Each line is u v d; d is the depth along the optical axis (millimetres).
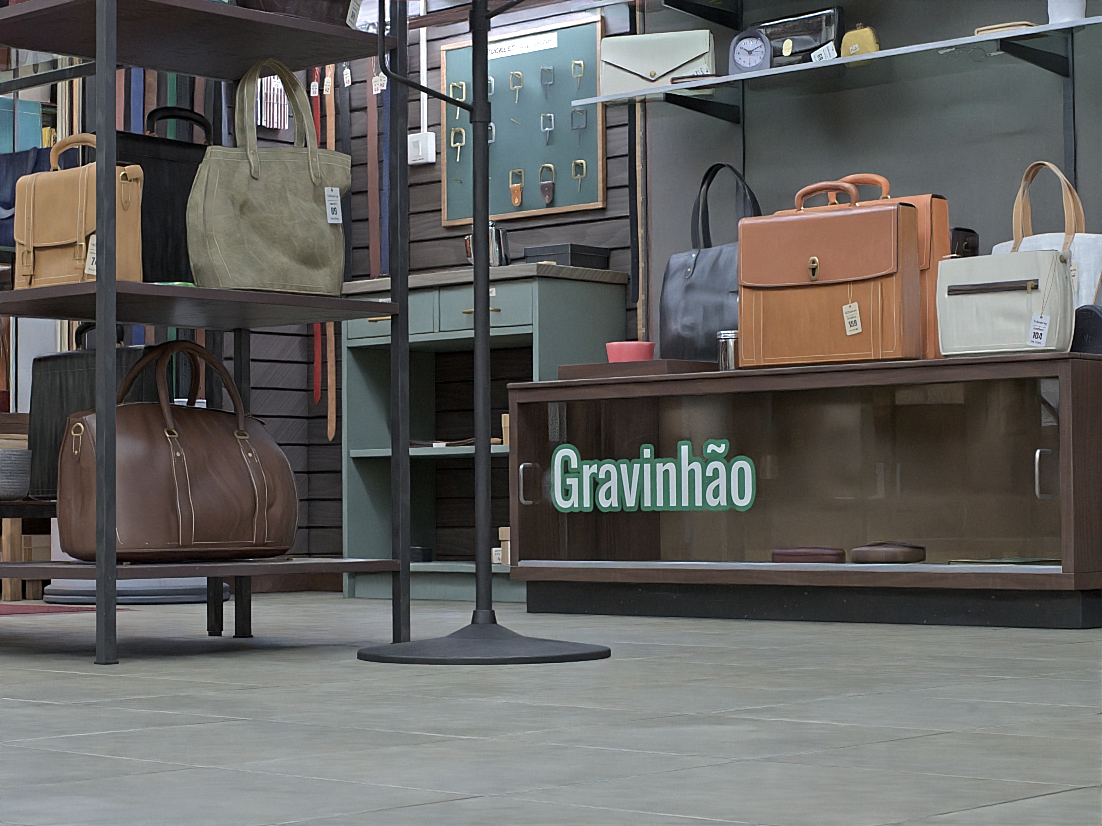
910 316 4515
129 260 3580
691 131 5405
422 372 6252
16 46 3870
